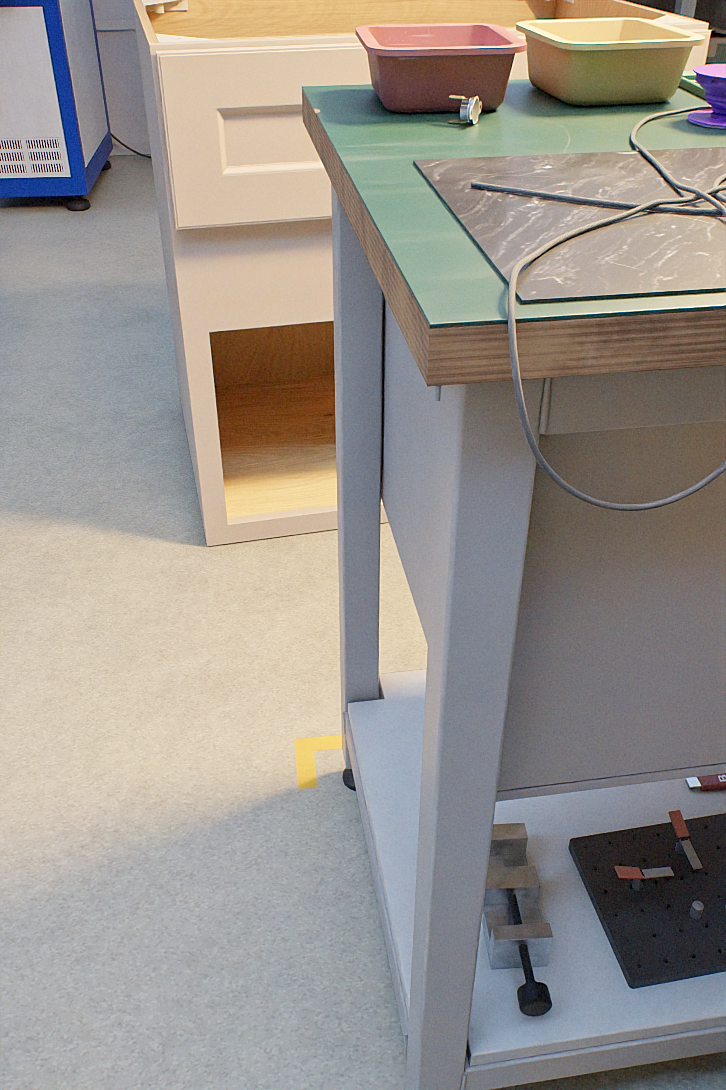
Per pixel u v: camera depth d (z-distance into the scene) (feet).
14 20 9.365
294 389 6.660
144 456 6.184
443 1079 2.597
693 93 2.500
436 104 2.285
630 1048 2.658
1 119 9.862
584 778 2.177
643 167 1.882
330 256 4.587
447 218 1.639
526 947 2.695
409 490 2.670
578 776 2.169
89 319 8.027
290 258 4.548
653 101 2.383
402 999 2.757
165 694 4.422
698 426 1.674
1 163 10.104
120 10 11.560
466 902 2.144
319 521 5.436
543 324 1.294
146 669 4.559
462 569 1.599
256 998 3.241
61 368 7.256
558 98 2.411
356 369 2.879
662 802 3.252
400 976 2.804
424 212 1.668
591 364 1.340
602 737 2.106
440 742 1.834
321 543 5.393
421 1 5.561
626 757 2.157
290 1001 3.232
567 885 2.990
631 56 2.290
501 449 1.476
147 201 10.788
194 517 5.609
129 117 12.242
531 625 1.883
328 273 4.632
